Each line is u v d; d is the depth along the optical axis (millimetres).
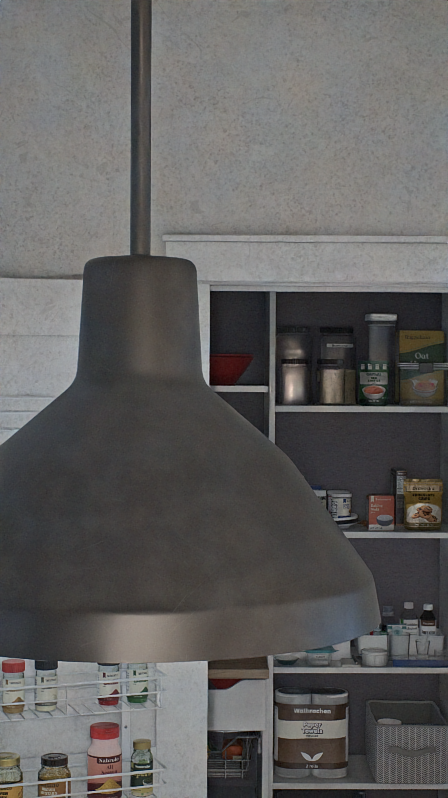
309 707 4701
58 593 639
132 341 722
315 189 3053
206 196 3049
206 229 3050
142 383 719
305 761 4703
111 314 725
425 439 4991
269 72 3047
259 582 655
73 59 3040
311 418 4983
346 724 4727
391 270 3040
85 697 2808
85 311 739
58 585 641
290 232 3053
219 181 3049
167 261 729
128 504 662
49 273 3046
